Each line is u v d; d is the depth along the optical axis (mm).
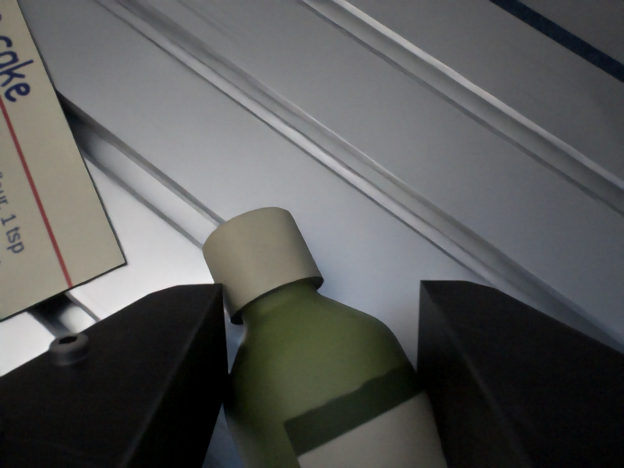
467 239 147
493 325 87
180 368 77
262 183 146
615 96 159
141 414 64
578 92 159
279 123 166
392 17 165
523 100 157
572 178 161
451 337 84
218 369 105
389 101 156
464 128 154
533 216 146
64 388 71
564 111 156
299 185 146
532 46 163
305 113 154
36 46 157
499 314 92
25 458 57
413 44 162
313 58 159
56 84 154
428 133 153
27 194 141
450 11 166
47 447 59
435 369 97
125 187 145
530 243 143
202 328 92
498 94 158
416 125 153
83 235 138
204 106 153
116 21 161
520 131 159
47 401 68
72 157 145
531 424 61
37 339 131
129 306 100
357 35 174
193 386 85
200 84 155
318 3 174
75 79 155
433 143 152
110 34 160
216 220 144
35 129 147
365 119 153
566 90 159
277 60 159
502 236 144
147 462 62
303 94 155
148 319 93
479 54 162
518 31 165
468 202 146
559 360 76
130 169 159
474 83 158
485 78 159
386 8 166
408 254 141
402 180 148
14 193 141
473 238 144
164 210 155
